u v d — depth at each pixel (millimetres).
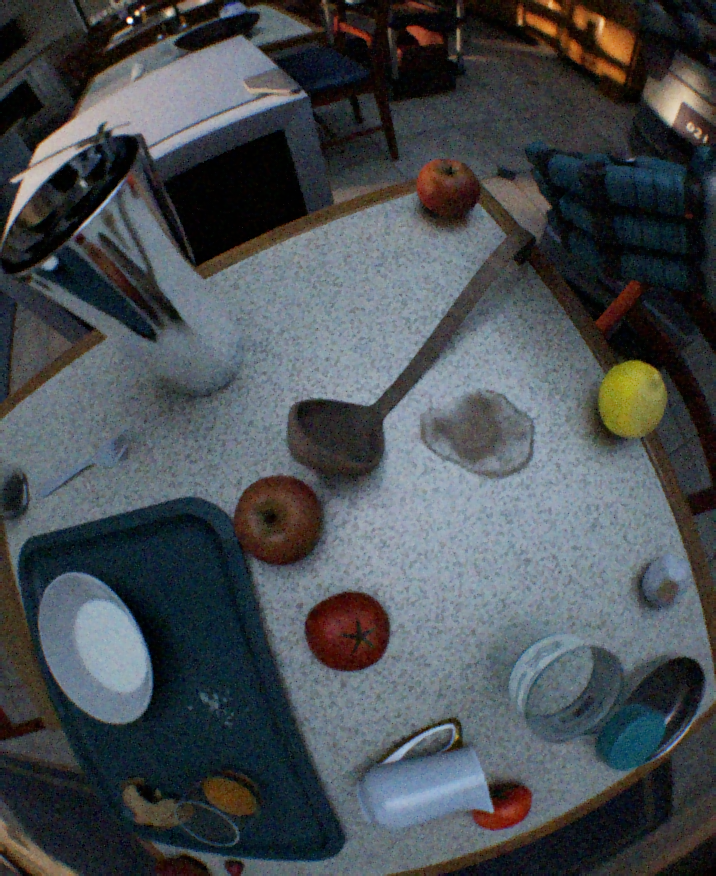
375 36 849
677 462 1014
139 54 845
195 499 342
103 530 342
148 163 245
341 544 340
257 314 408
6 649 583
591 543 316
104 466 379
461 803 209
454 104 1550
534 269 393
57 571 352
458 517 337
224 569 336
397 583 327
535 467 340
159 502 366
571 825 691
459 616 314
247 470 365
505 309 383
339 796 270
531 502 333
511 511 333
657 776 687
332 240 426
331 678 309
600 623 294
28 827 650
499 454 347
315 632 270
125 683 293
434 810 206
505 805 211
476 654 303
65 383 418
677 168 220
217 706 304
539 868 622
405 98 1590
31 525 374
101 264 185
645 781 693
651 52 366
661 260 237
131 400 399
